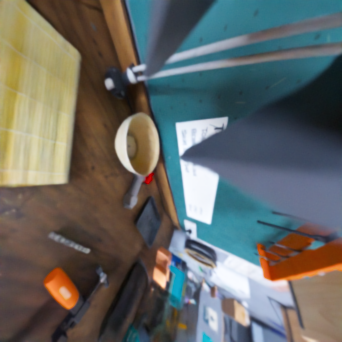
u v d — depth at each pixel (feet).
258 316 7.264
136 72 0.782
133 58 0.869
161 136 1.261
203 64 0.482
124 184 1.126
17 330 0.481
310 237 0.809
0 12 0.374
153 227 1.844
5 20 0.386
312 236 0.803
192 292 7.179
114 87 0.797
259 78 0.616
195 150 0.226
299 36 0.470
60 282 0.600
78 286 0.755
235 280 3.070
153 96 1.006
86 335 0.829
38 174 0.519
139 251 1.494
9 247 0.456
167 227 2.576
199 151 0.211
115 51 0.898
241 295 3.103
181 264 2.310
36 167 0.510
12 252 0.465
